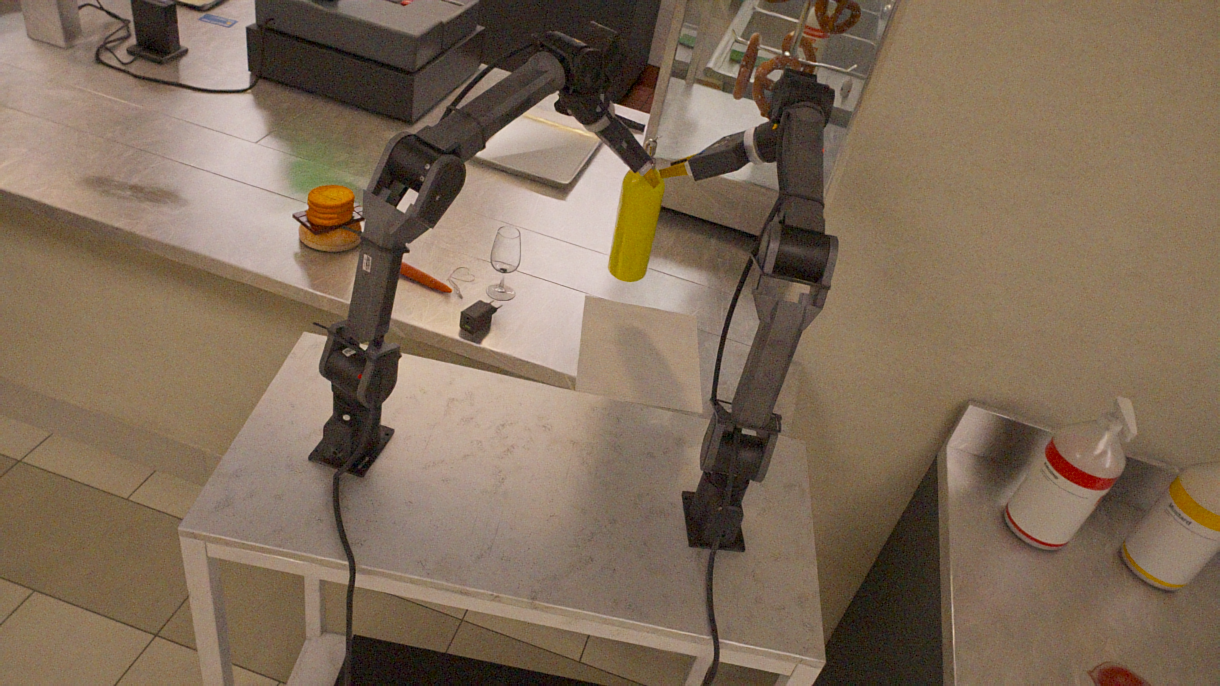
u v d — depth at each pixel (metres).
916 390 1.654
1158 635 1.398
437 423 1.319
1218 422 1.536
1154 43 1.240
